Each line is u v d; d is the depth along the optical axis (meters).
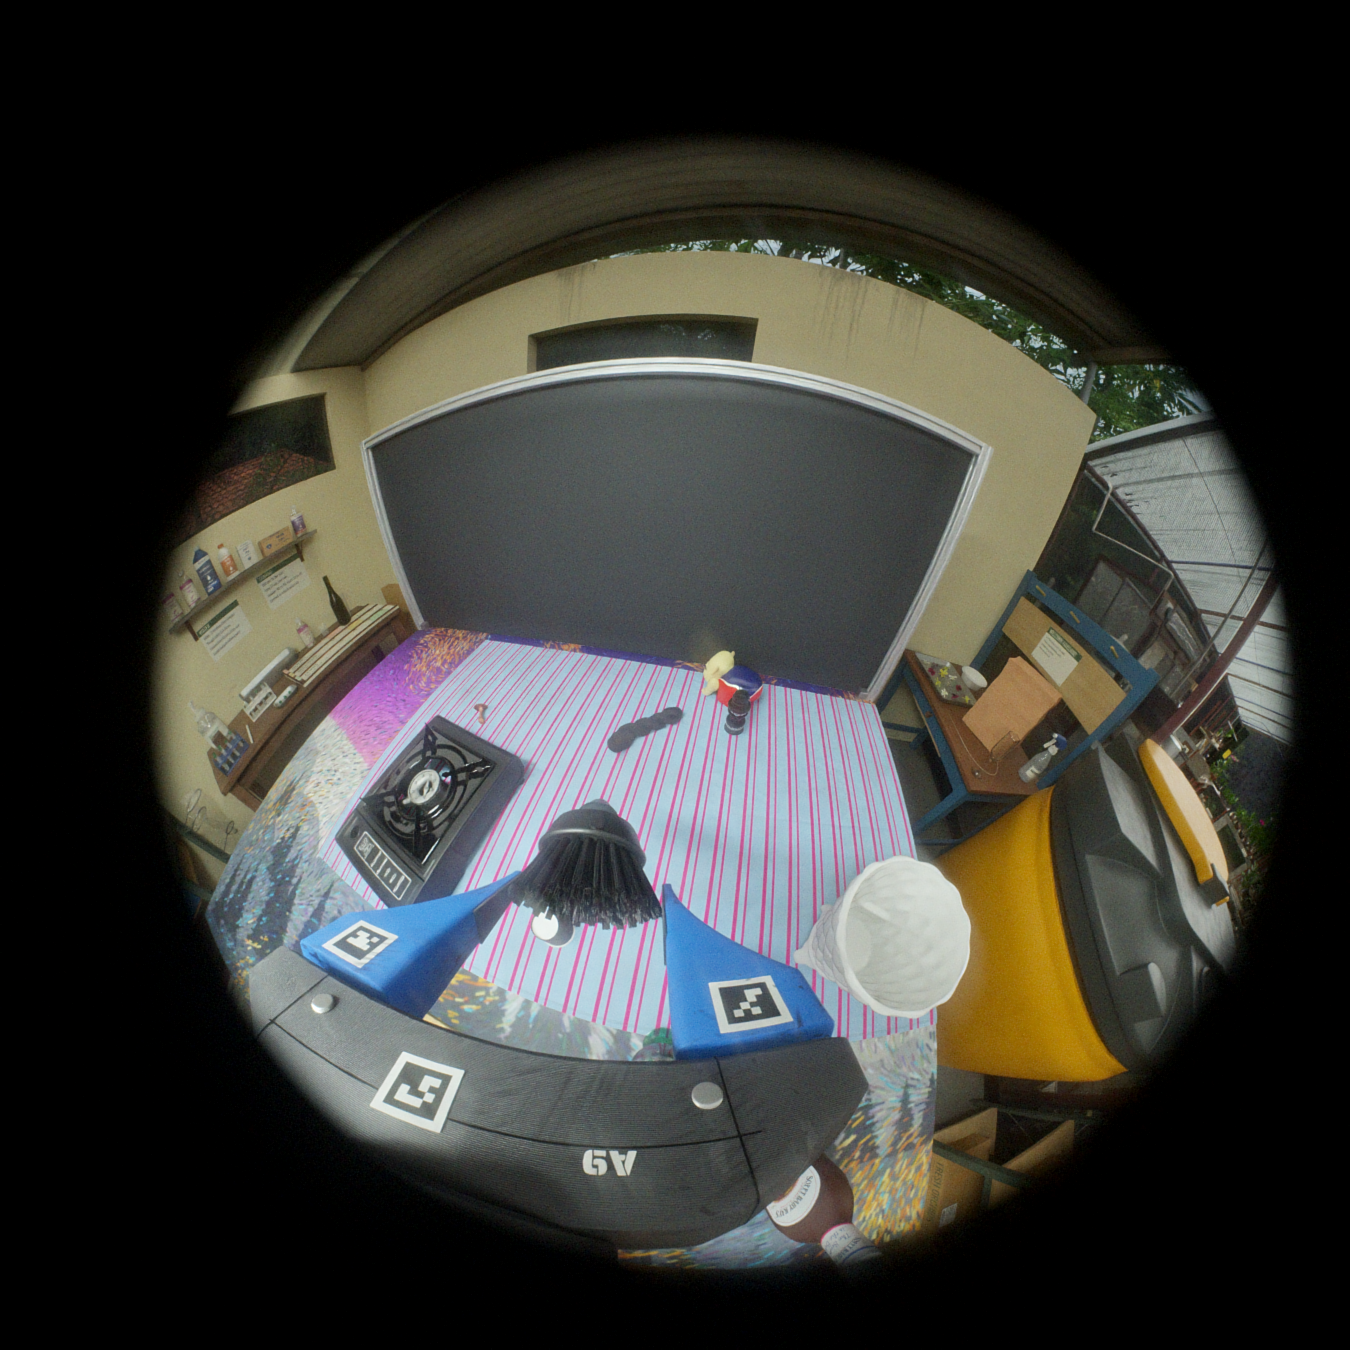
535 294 0.442
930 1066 0.226
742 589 0.717
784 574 0.676
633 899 0.113
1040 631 0.955
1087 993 0.168
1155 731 0.421
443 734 0.488
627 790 0.575
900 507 0.519
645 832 0.519
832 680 0.876
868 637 0.759
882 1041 0.276
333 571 0.861
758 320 0.603
